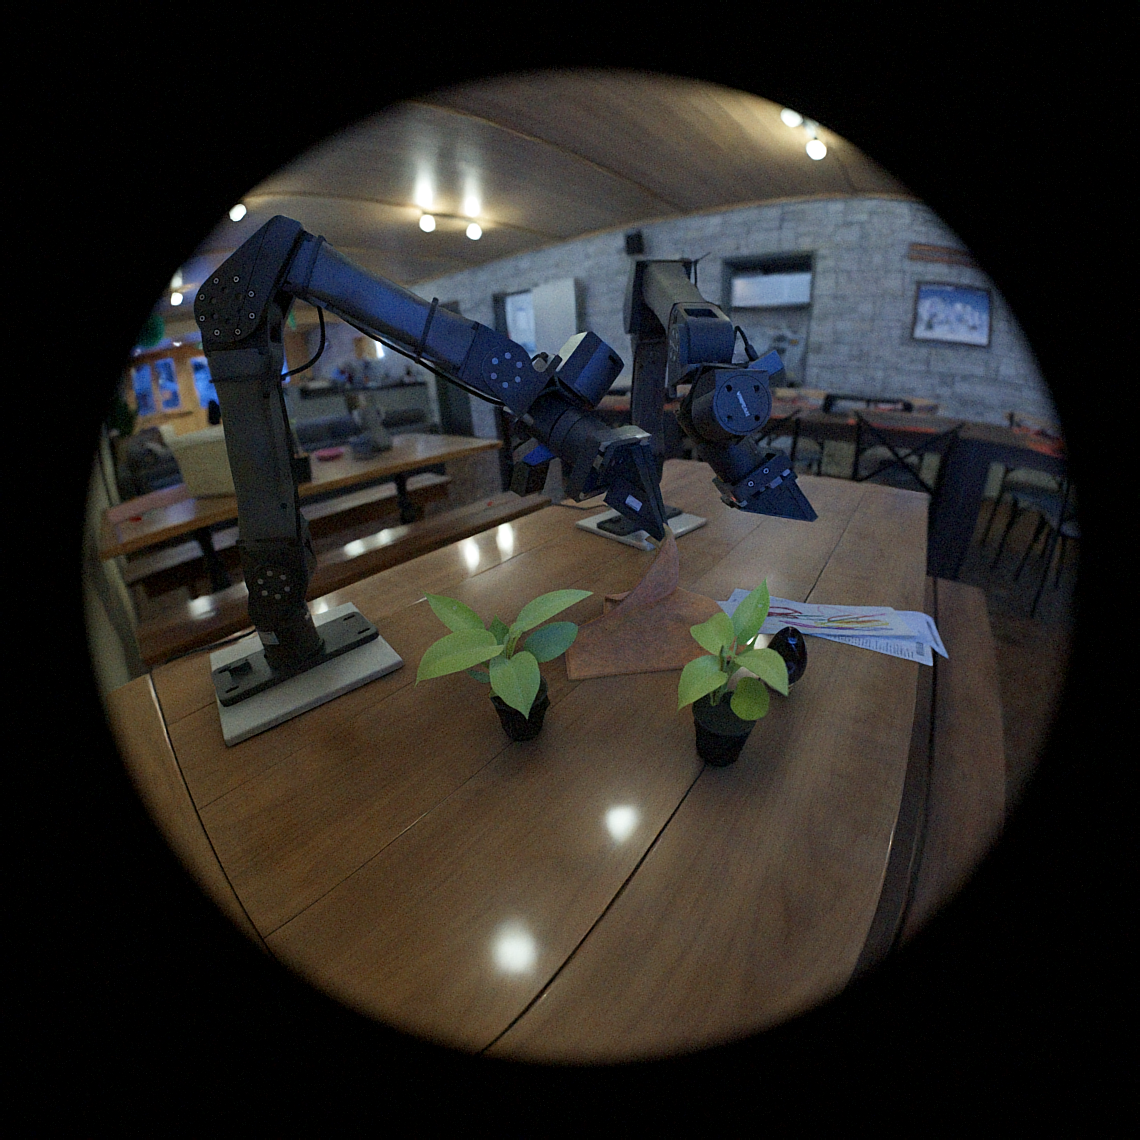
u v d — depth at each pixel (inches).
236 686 17.08
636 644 20.35
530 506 80.63
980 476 69.56
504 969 8.93
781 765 13.93
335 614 23.15
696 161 110.13
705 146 100.00
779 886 10.37
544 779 13.95
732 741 13.19
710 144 98.57
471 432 297.08
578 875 11.05
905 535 31.43
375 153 91.93
